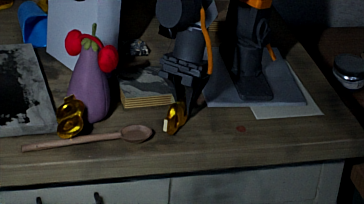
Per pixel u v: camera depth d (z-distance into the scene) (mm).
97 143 1639
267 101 1811
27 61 1803
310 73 1947
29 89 1719
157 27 2034
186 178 1728
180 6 1556
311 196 1843
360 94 2113
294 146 1717
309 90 1887
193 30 1625
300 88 1889
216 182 1754
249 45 1838
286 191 1817
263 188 1796
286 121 1777
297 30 2344
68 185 1656
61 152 1603
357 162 1880
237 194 1783
